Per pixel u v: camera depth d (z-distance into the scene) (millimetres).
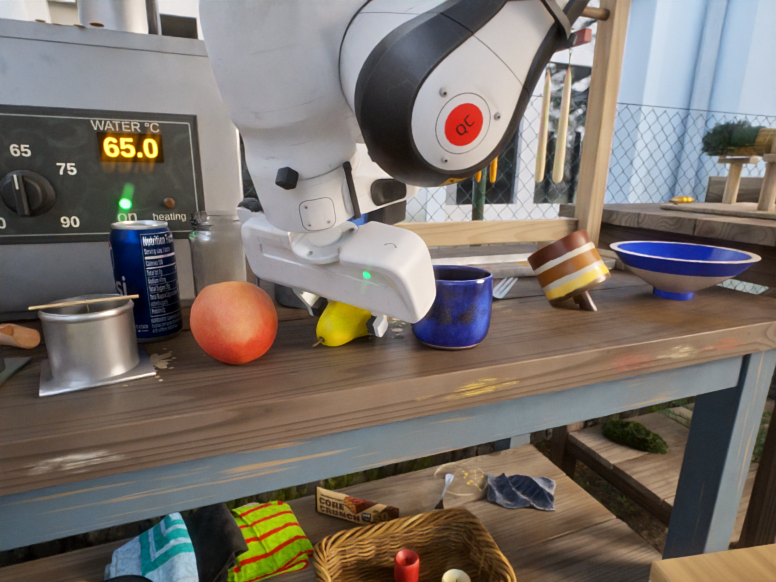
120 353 415
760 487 862
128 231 468
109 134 515
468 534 884
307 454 453
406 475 1133
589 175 975
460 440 520
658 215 969
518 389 477
